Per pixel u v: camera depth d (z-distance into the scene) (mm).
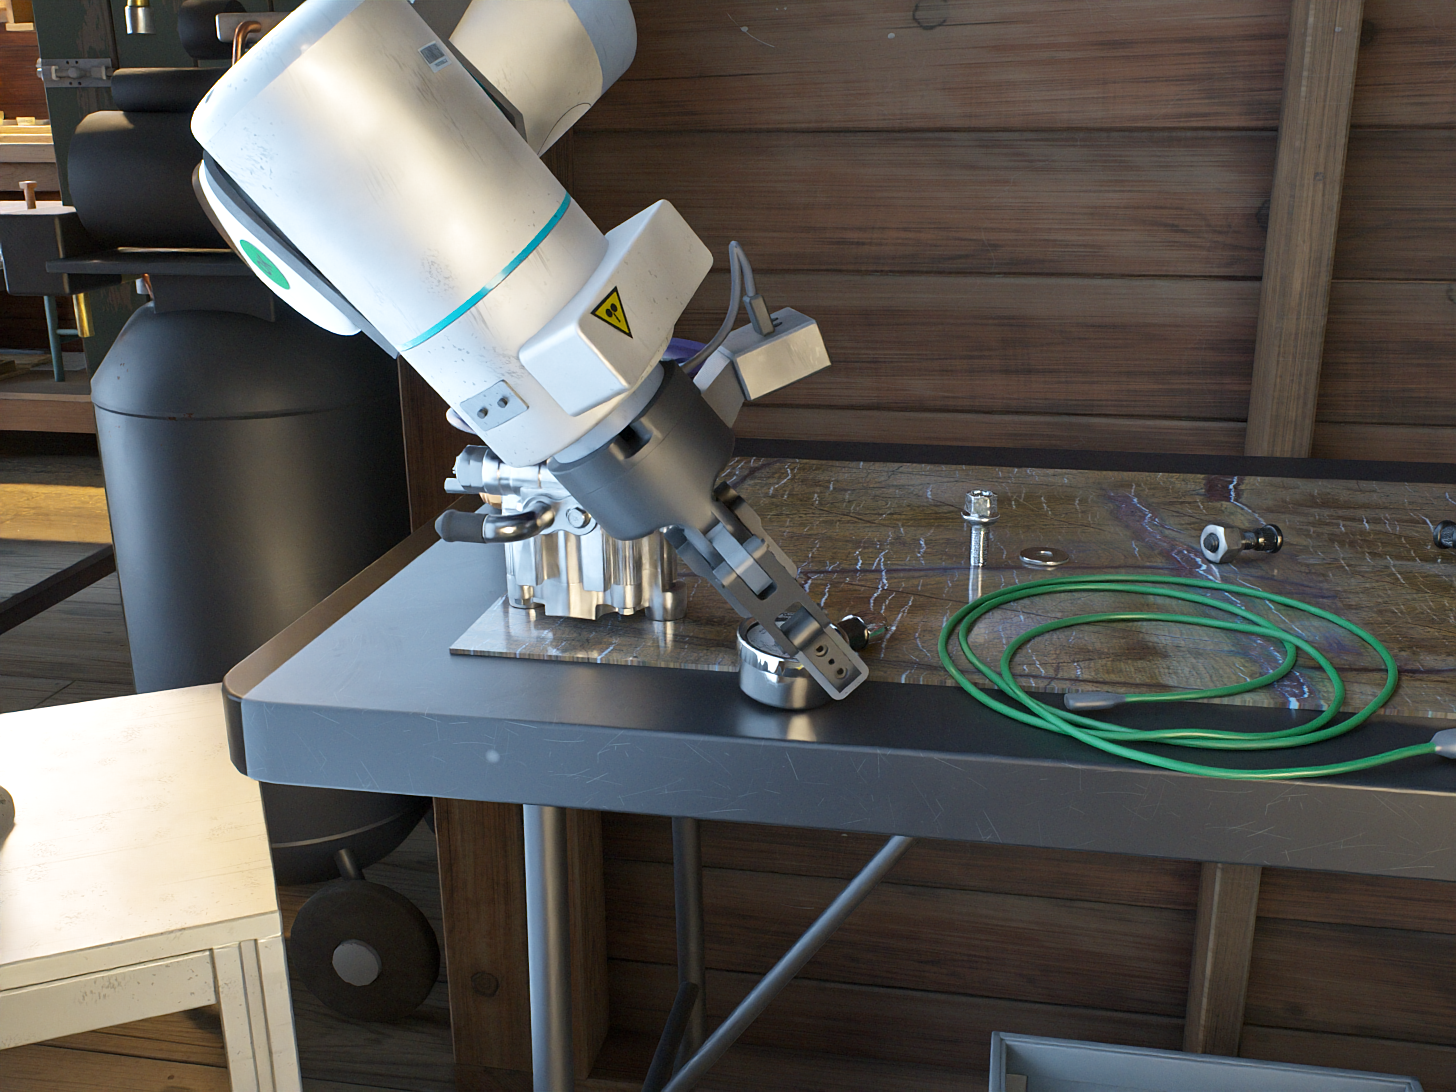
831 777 653
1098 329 1253
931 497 1023
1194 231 1213
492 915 1450
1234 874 1288
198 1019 1656
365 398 1544
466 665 741
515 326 567
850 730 662
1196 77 1177
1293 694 689
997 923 1449
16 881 852
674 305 589
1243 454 1263
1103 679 709
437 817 1426
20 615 2371
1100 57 1186
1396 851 614
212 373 1478
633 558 754
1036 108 1207
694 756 663
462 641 764
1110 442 1281
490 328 566
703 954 1266
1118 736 644
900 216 1254
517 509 768
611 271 567
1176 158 1199
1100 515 977
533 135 673
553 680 721
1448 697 685
